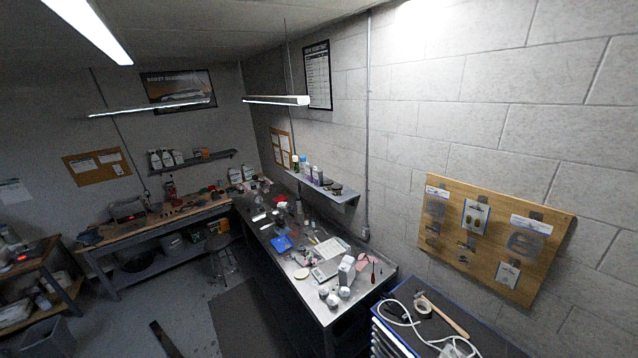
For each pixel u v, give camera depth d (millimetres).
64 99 2472
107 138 2771
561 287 954
